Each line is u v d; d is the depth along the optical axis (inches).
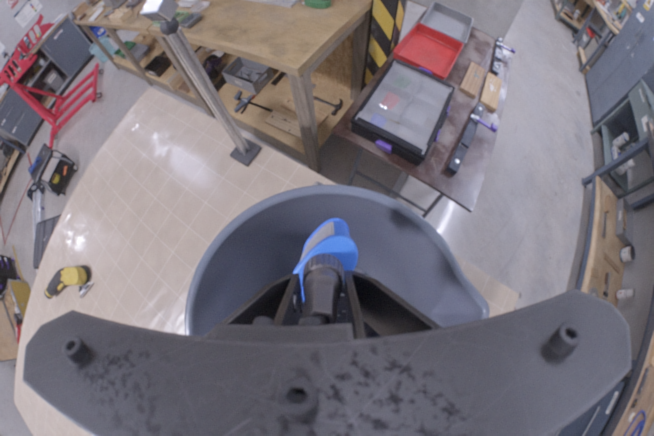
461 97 37.17
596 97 55.26
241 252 12.16
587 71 64.90
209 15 35.17
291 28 31.13
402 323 2.94
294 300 3.15
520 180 56.05
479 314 8.67
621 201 39.41
